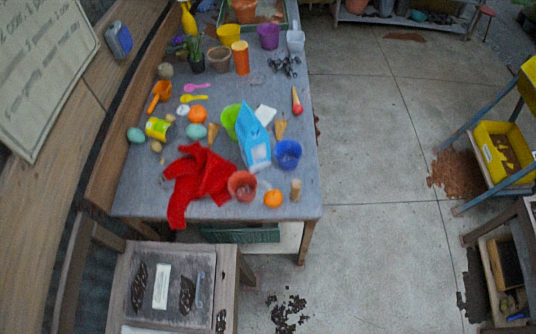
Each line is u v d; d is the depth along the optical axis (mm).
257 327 1401
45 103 574
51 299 662
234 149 982
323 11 3138
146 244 931
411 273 1500
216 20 1498
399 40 2765
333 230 1682
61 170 662
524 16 3138
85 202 903
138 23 1057
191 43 1113
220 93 1142
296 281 1531
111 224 1071
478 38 2873
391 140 2025
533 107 1105
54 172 633
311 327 1387
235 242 1446
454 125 2085
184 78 1215
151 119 986
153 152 996
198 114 1004
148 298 811
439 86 2347
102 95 854
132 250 918
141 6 1062
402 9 2730
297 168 928
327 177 1883
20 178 510
